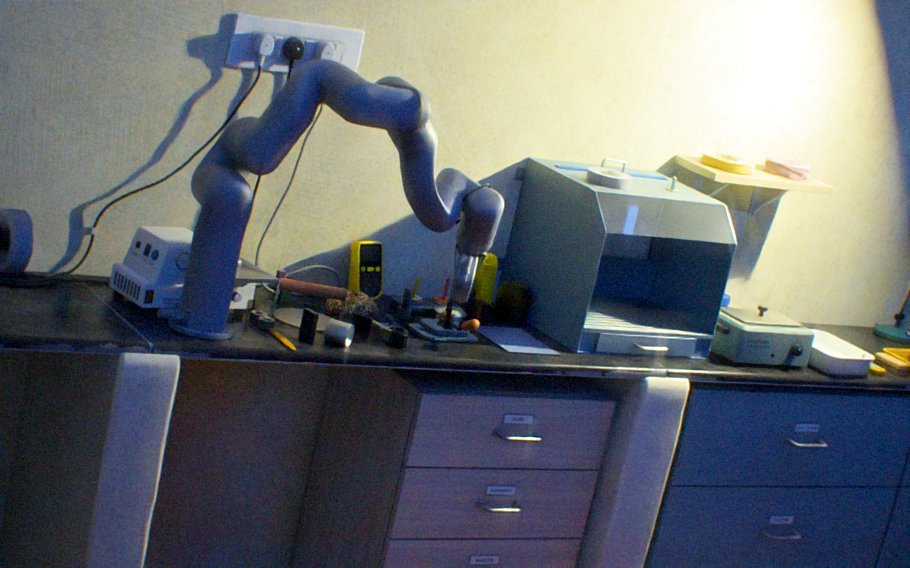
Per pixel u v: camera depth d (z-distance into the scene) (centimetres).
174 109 430.0
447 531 448.1
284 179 447.6
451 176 427.4
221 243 403.2
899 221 538.0
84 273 431.7
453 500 446.2
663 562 477.8
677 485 473.4
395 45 450.3
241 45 431.8
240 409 460.1
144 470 401.6
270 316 431.9
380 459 446.1
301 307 443.8
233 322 421.9
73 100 418.6
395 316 453.1
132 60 422.0
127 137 426.9
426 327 443.4
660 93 488.2
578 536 466.3
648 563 476.7
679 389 460.3
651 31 481.5
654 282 492.1
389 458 443.0
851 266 534.6
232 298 424.0
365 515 450.0
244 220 403.9
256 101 438.5
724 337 476.8
